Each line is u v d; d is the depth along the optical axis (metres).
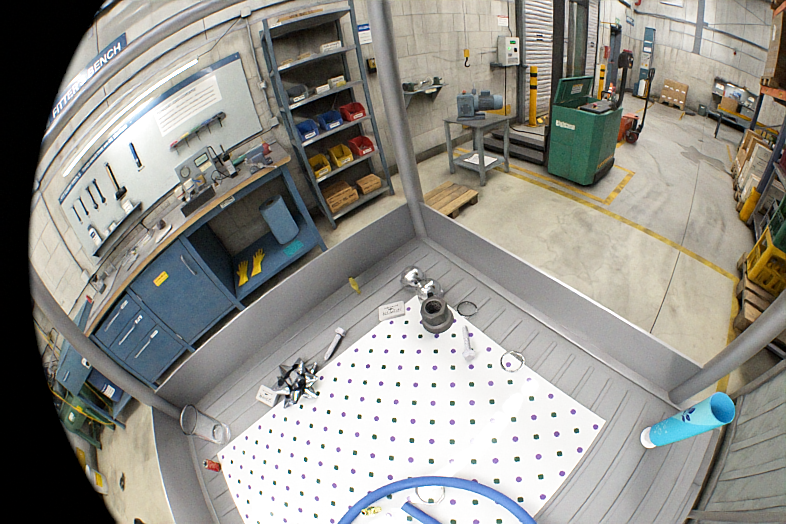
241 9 0.831
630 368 0.293
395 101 0.320
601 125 2.039
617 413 0.254
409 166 0.395
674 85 5.529
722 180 2.751
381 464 0.220
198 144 1.152
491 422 0.259
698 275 1.610
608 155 2.494
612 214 2.173
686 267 1.677
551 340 0.336
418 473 0.216
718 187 2.594
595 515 0.172
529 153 2.928
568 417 0.256
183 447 0.150
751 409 0.698
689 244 1.855
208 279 1.181
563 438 0.239
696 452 0.195
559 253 1.855
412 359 0.319
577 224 2.086
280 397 0.269
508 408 0.270
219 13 0.721
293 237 1.867
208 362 0.242
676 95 5.668
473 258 0.420
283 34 1.260
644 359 0.266
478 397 0.281
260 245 1.845
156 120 0.741
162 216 1.065
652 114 5.147
